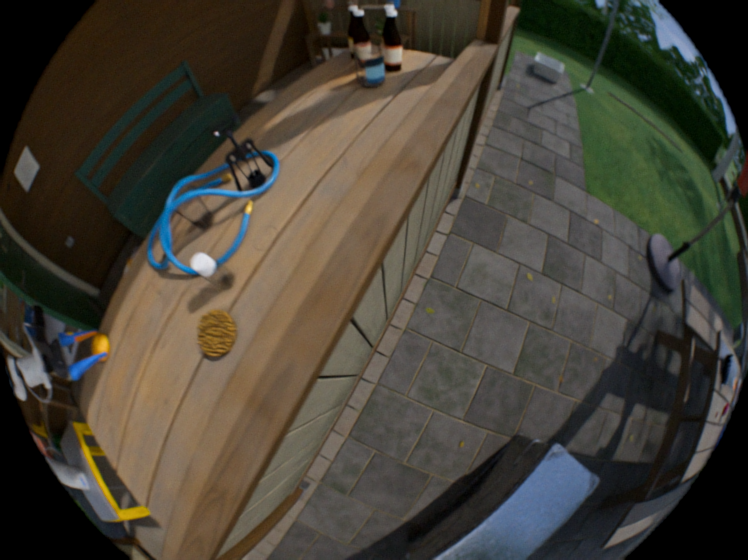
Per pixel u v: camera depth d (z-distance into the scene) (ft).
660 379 2.948
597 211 4.781
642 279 3.978
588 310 3.879
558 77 7.247
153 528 1.901
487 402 3.456
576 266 4.259
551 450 2.118
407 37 5.938
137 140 4.431
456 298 4.190
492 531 1.733
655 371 3.067
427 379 3.688
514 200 4.964
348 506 2.854
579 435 2.947
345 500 2.905
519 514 1.790
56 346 0.762
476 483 2.792
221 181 1.775
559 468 1.988
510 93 6.872
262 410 0.818
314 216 1.596
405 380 3.703
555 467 2.007
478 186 5.123
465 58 1.863
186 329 1.323
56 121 1.604
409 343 3.937
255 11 5.112
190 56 4.433
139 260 1.569
